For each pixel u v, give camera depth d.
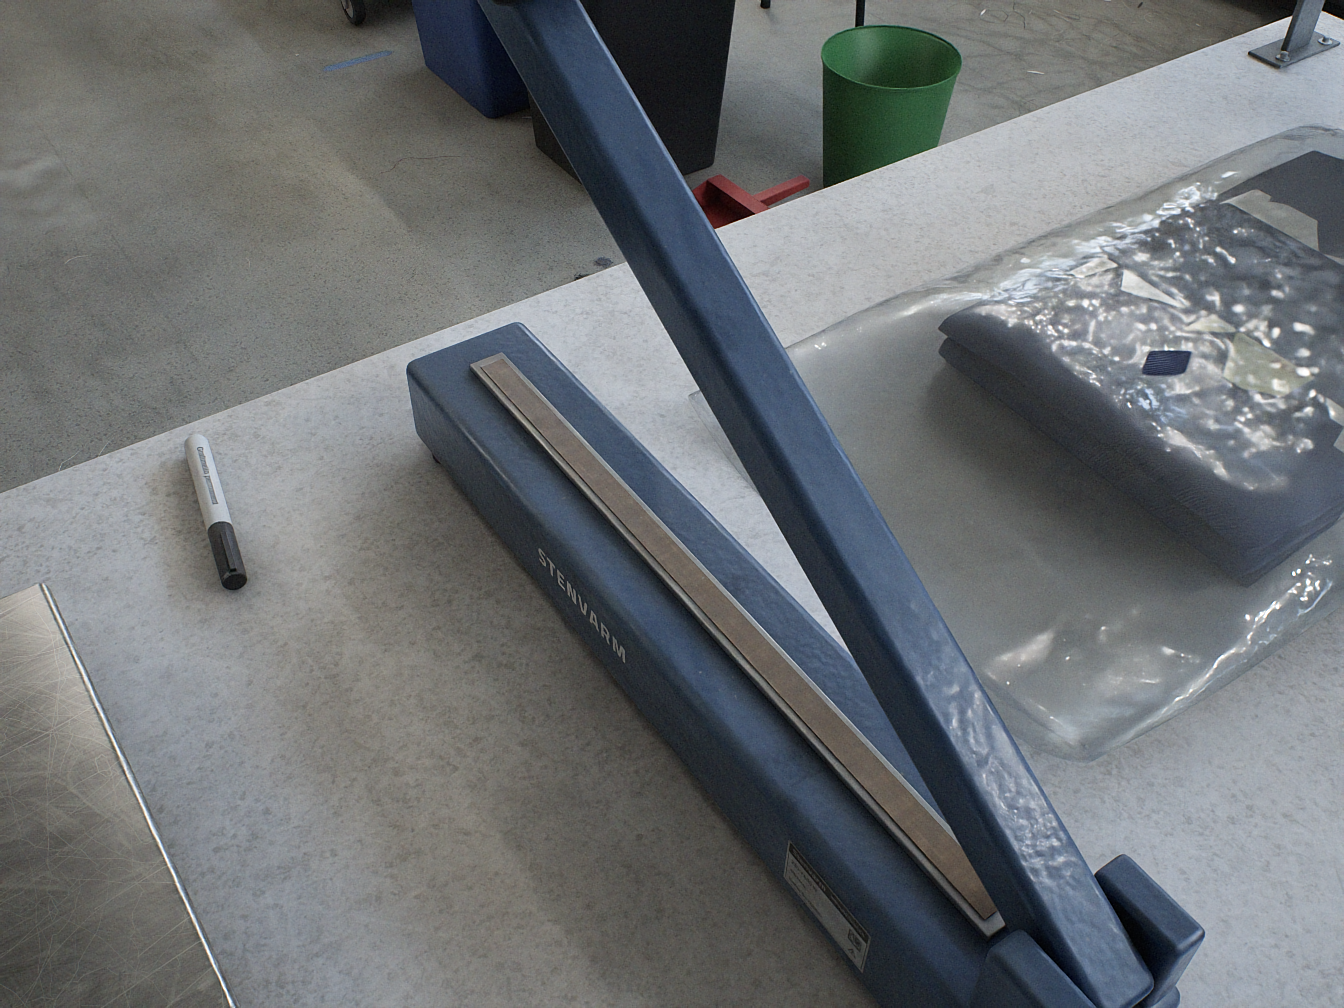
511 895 0.656
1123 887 0.528
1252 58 1.343
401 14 3.420
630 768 0.711
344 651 0.767
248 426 0.910
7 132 2.949
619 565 0.722
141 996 0.563
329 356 2.380
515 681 0.753
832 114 2.646
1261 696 0.753
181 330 2.430
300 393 0.936
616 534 0.739
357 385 0.944
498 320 1.002
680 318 0.565
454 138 2.957
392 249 2.632
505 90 2.987
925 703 0.527
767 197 2.673
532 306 1.016
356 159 2.884
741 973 0.628
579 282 1.040
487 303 2.504
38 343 2.395
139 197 2.759
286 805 0.692
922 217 1.116
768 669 0.663
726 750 0.642
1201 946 0.642
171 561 0.817
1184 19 3.463
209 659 0.761
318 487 0.867
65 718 0.667
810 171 2.874
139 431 2.225
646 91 2.633
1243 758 0.722
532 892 0.657
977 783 0.522
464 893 0.657
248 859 0.669
